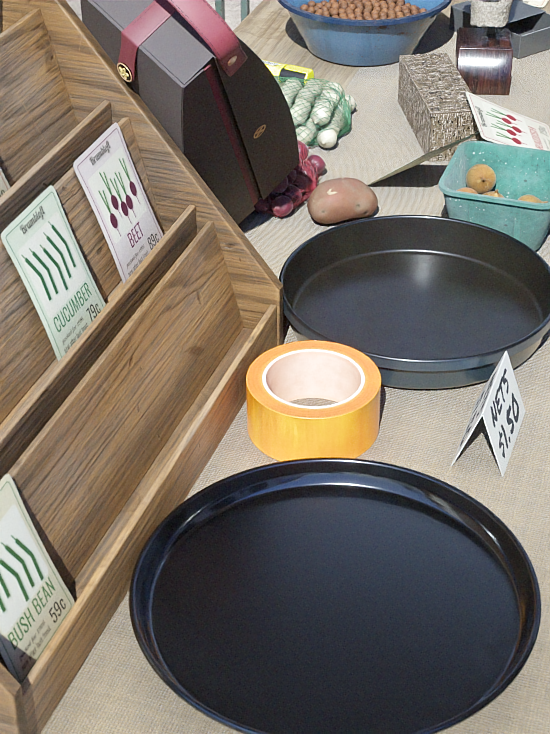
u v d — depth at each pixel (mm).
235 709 889
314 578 986
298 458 1100
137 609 941
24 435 950
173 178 1175
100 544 1005
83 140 1119
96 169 1100
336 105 1578
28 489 925
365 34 1698
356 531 1026
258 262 1196
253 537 1022
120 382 1038
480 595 971
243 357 1148
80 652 925
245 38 1836
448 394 1182
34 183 1052
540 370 1209
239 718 883
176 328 1120
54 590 931
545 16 1818
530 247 1362
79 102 1165
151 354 1082
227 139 1216
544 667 929
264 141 1288
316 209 1399
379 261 1351
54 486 954
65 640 897
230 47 1076
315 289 1310
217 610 961
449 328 1254
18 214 1037
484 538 1016
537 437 1132
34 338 1023
